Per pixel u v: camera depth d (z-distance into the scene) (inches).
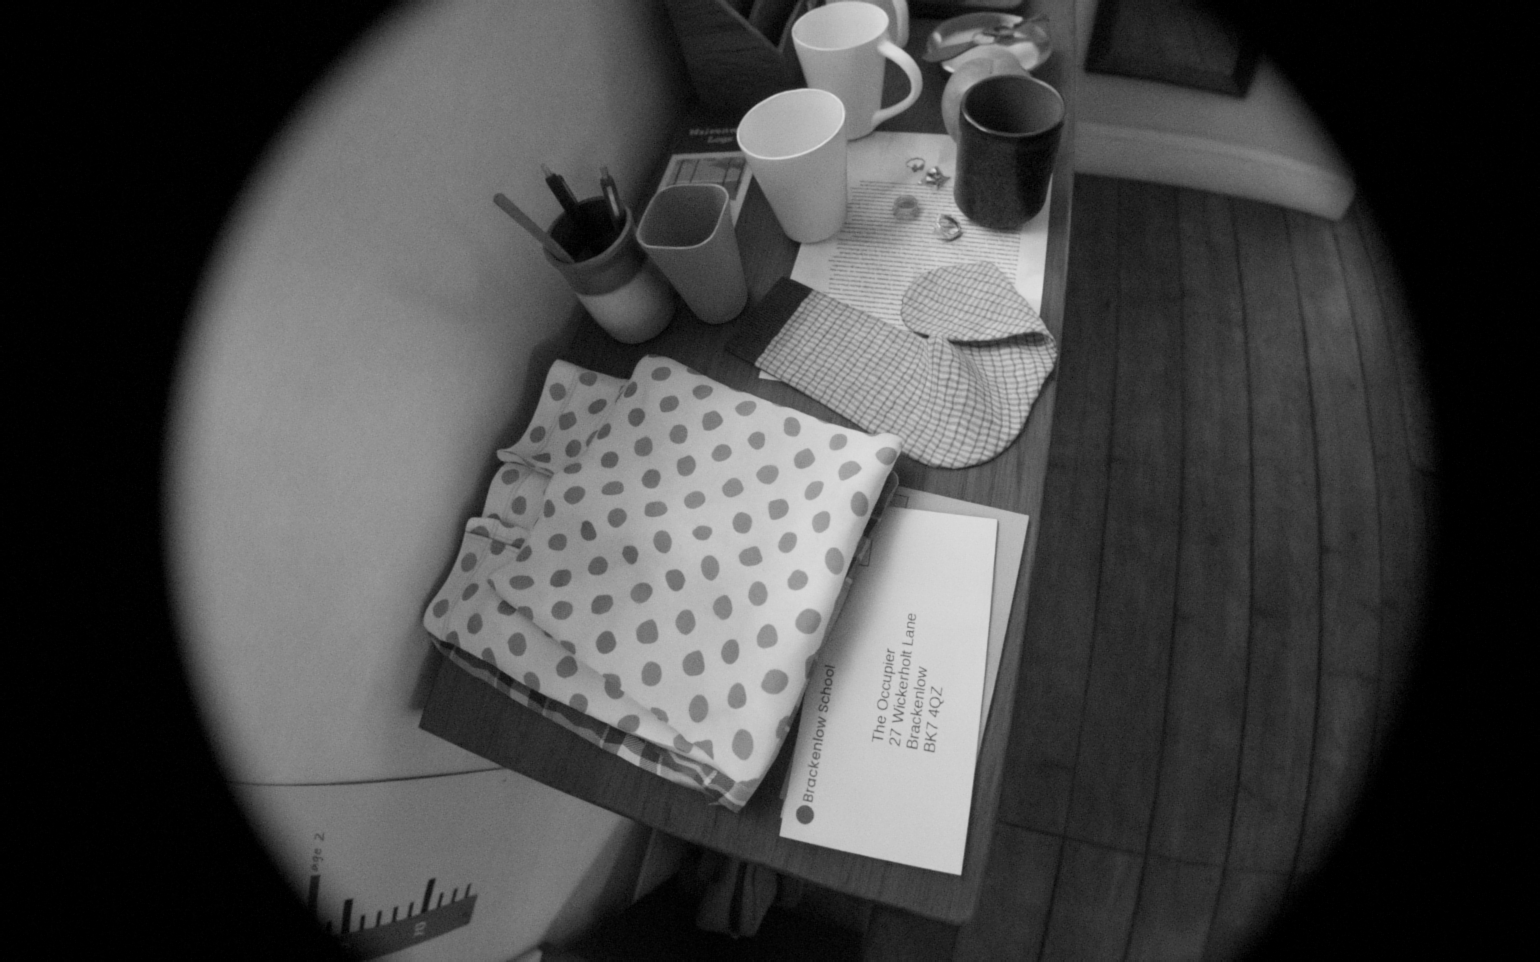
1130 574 43.23
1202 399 47.02
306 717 12.89
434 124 13.40
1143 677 40.49
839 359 17.35
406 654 16.01
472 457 17.42
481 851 20.27
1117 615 42.37
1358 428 43.47
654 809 13.89
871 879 12.54
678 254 15.32
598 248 17.22
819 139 18.01
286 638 12.21
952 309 17.20
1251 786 36.34
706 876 27.72
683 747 13.48
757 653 13.52
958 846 12.31
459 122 14.13
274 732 11.96
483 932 20.80
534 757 14.85
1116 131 52.49
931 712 13.46
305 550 12.49
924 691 13.66
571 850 27.09
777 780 13.68
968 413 15.41
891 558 14.93
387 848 15.75
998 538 14.70
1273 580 40.93
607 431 17.33
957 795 12.71
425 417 15.40
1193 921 33.96
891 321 17.71
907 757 13.20
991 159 15.60
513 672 14.99
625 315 17.54
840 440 15.50
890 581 14.72
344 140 11.15
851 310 17.90
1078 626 42.61
